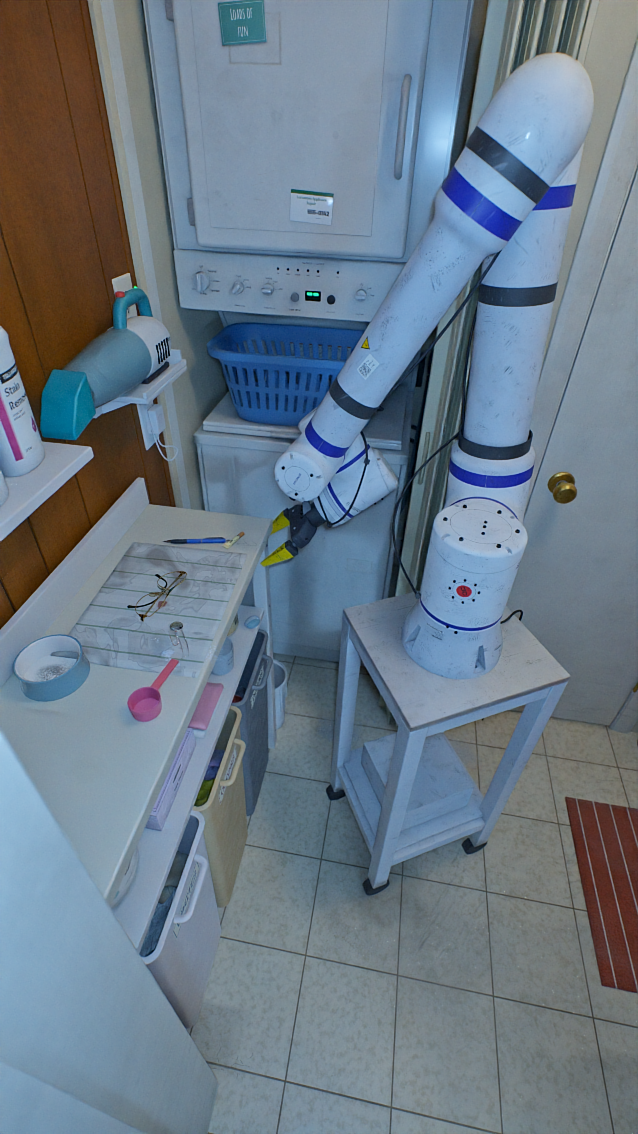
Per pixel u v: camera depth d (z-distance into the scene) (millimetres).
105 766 723
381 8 904
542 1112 1105
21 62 740
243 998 1238
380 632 1084
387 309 761
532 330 821
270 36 949
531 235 743
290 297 1243
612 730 1839
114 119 951
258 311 1275
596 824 1575
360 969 1288
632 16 815
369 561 1670
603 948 1331
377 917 1376
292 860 1479
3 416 669
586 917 1389
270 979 1268
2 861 316
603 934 1354
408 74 946
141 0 1001
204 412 1590
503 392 880
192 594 998
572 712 1829
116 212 1011
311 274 1205
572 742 1798
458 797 1329
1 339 639
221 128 1044
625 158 911
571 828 1564
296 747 1754
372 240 1119
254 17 935
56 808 677
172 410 1347
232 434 1494
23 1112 355
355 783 1429
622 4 809
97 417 1037
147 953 978
